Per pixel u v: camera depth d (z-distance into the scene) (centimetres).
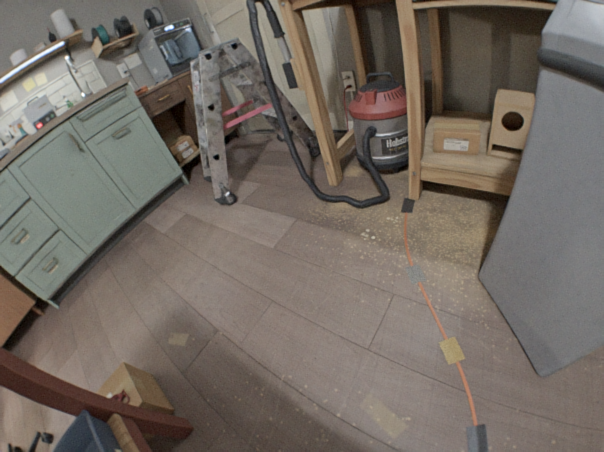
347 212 100.9
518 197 39.1
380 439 42.7
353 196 107.5
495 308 54.9
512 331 48.8
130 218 148.5
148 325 85.3
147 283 104.5
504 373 42.9
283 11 66.5
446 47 88.9
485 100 94.8
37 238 96.8
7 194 79.3
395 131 93.5
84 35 115.7
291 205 115.9
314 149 140.1
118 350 79.3
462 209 83.4
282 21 124.4
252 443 48.4
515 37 66.8
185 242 119.5
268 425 51.1
